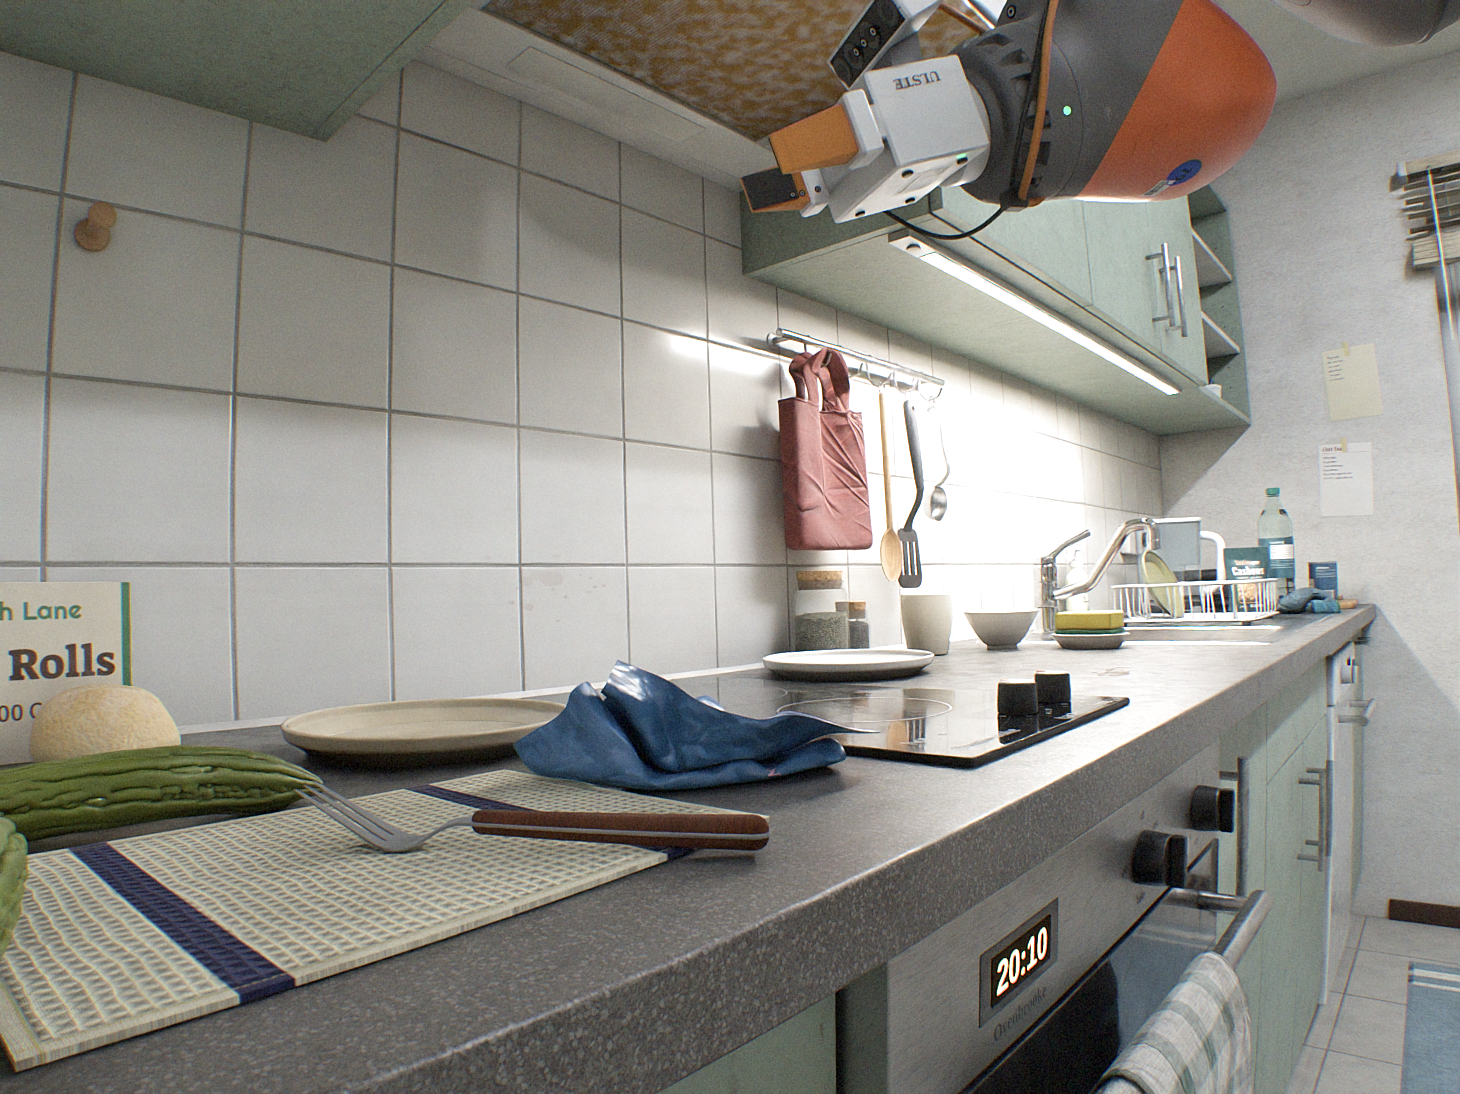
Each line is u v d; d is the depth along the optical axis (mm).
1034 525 1901
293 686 747
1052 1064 479
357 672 792
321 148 782
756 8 806
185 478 687
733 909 287
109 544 641
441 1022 206
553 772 475
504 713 711
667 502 1095
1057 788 450
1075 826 468
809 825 390
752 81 940
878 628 1423
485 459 907
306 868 320
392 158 837
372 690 802
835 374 1251
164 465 675
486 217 918
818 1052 356
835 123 408
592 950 254
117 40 591
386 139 832
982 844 385
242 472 723
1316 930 1504
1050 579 1628
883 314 1417
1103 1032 543
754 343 1234
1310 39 2058
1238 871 805
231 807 401
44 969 215
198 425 697
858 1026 363
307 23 603
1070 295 1321
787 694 837
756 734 462
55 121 612
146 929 250
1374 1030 1619
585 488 1002
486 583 901
